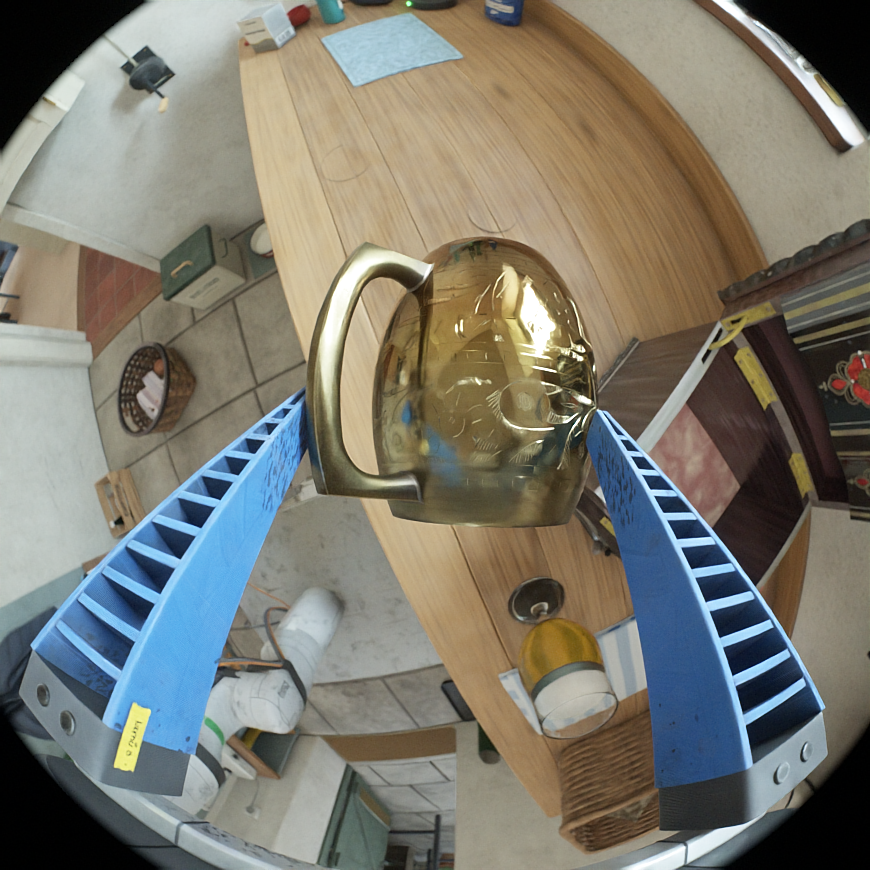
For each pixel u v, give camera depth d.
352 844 0.932
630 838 0.269
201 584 0.051
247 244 1.243
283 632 0.456
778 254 0.256
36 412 0.882
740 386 0.222
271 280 1.261
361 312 0.379
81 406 1.251
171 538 0.056
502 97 0.340
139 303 1.288
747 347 0.199
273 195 0.367
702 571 0.053
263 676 0.345
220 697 0.291
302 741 1.445
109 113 0.269
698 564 0.064
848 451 0.128
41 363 0.915
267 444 0.080
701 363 0.213
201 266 0.985
